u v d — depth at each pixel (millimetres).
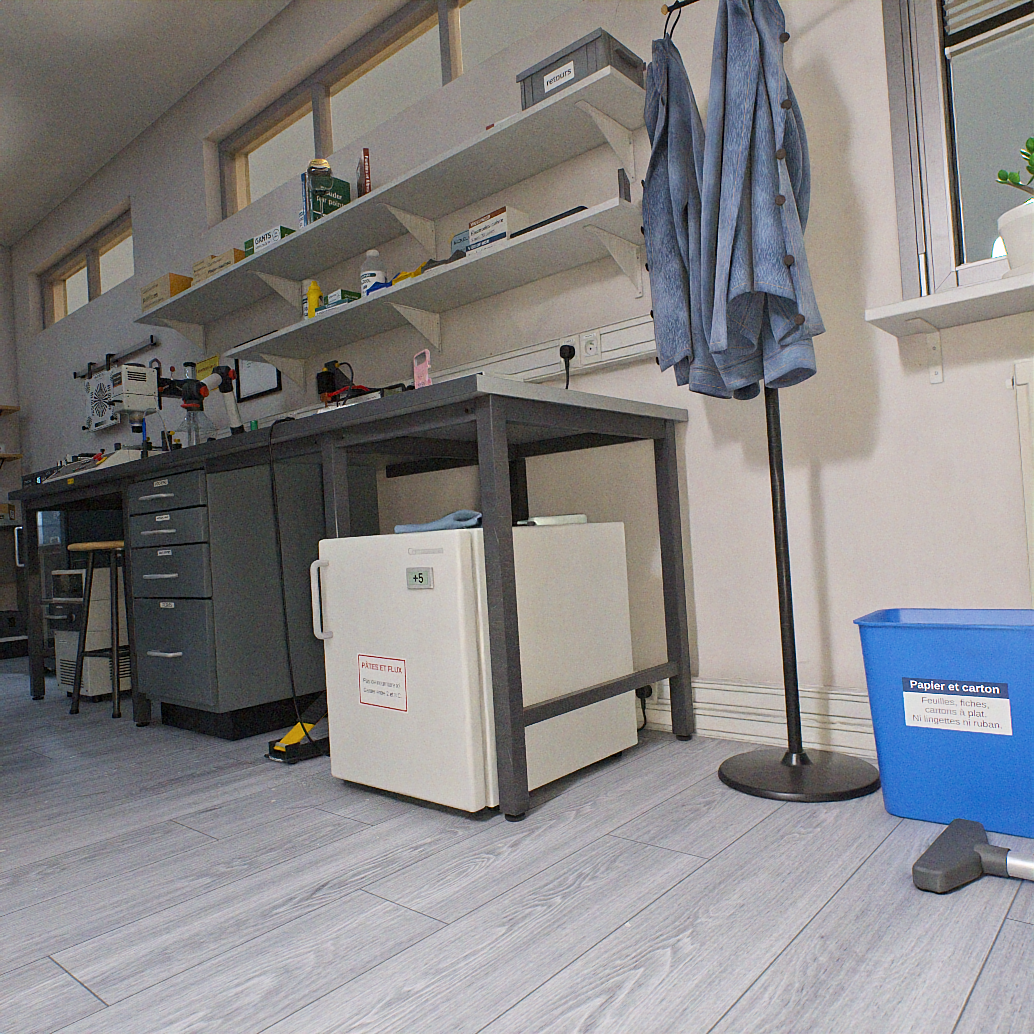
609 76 1785
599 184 2112
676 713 1879
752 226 1410
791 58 1765
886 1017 797
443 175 2217
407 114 2603
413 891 1152
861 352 1683
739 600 1879
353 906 1116
